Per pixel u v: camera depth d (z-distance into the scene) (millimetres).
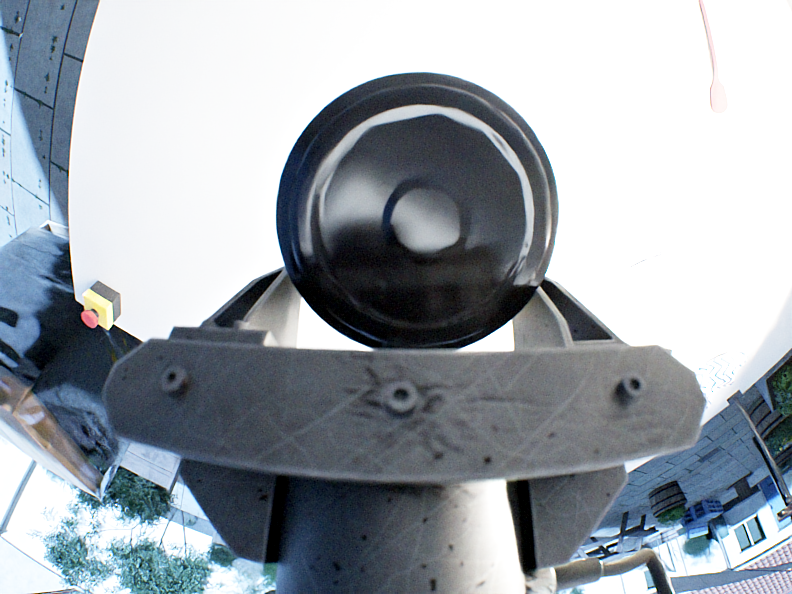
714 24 236
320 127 80
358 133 80
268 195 431
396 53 324
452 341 101
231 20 288
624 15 265
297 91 349
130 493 2128
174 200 430
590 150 379
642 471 3066
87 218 439
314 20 297
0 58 639
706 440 2766
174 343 53
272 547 58
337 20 299
